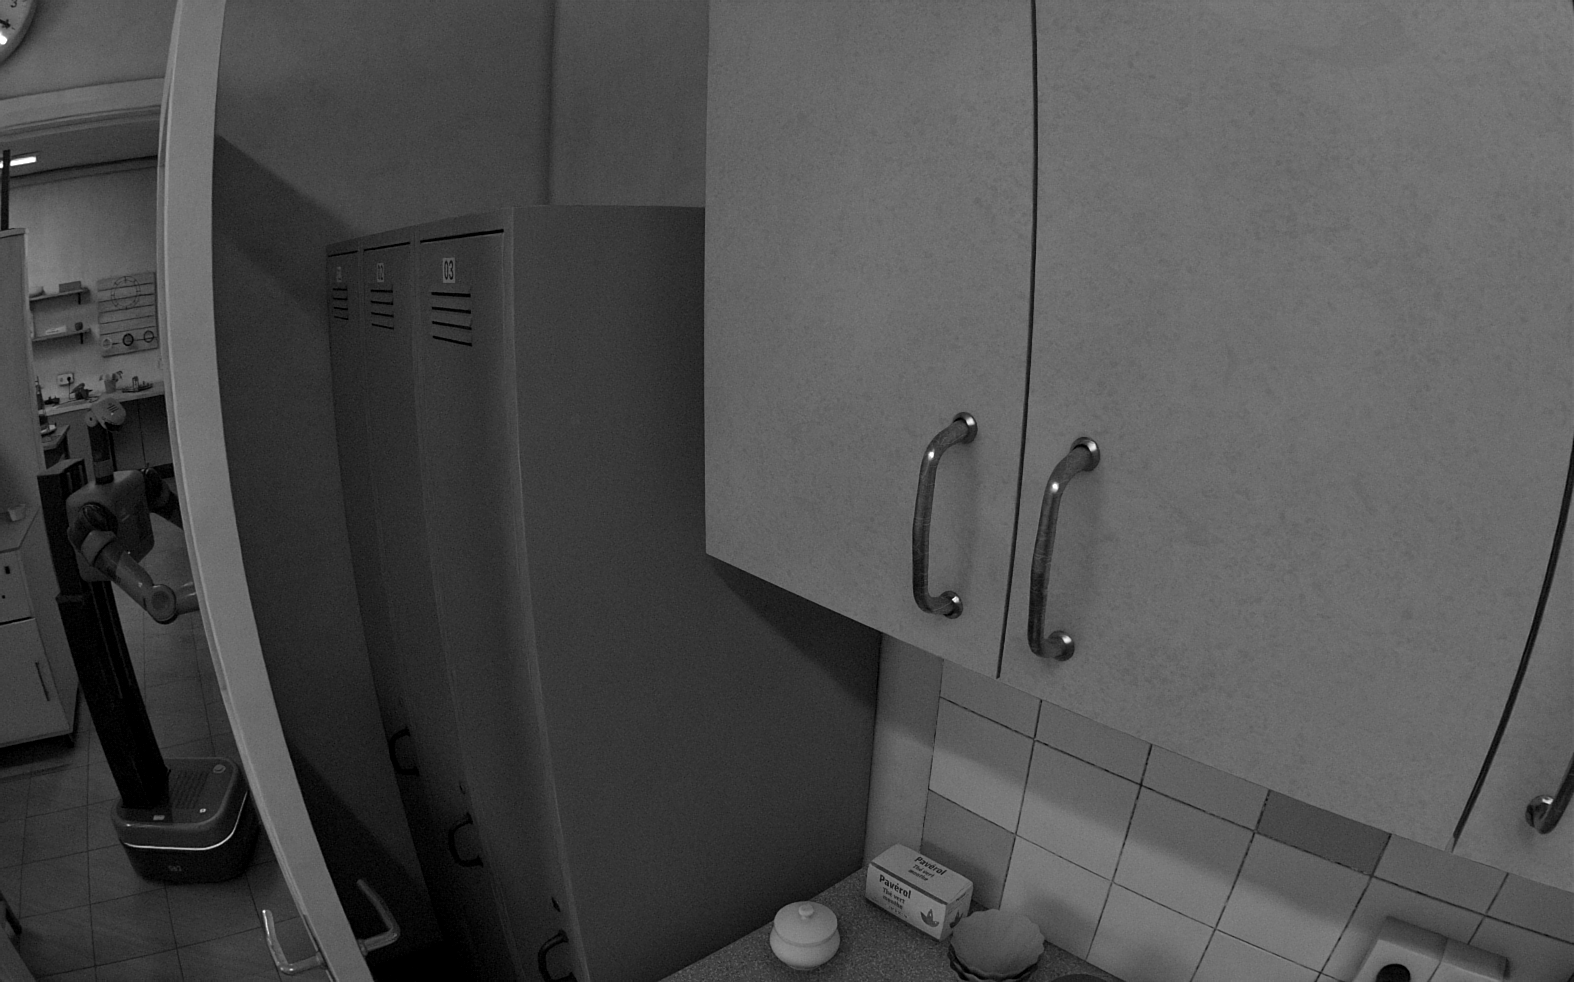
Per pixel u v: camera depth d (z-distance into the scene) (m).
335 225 1.371
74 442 5.085
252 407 1.334
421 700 1.210
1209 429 0.424
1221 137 0.384
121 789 1.816
